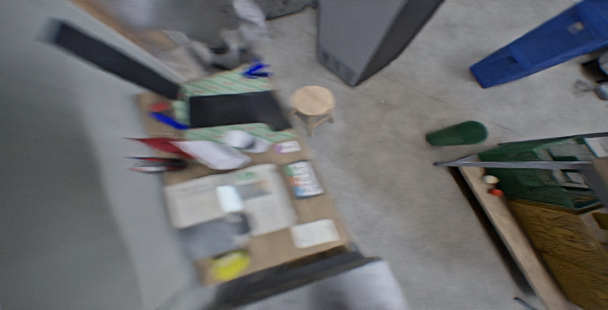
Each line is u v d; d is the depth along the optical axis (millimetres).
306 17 1513
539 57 1062
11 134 303
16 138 307
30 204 288
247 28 447
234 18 1401
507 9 1544
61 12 495
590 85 1439
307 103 923
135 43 1310
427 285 1198
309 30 1494
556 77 1447
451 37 1496
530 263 1051
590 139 1368
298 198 542
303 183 547
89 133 419
